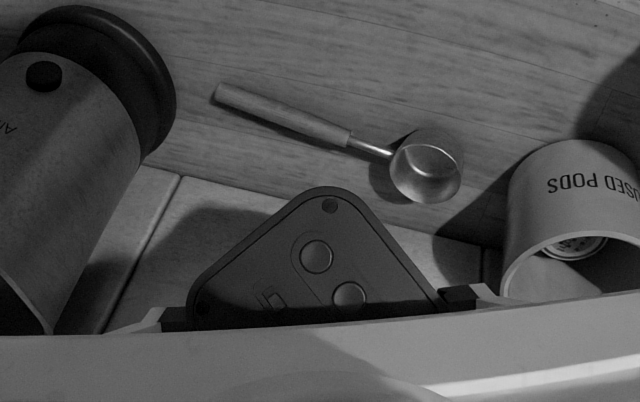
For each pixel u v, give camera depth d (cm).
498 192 34.5
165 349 12.7
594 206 26.5
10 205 22.9
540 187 29.3
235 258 16.9
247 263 16.8
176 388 10.8
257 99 32.5
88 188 27.0
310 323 16.5
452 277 35.6
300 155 35.9
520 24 27.2
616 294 13.4
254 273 16.8
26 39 30.1
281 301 16.6
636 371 10.0
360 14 28.8
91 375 11.5
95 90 28.4
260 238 16.8
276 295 16.7
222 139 36.3
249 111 32.8
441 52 29.3
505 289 29.2
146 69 31.9
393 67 30.5
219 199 37.7
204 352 12.4
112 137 28.8
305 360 11.7
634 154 30.4
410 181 33.8
